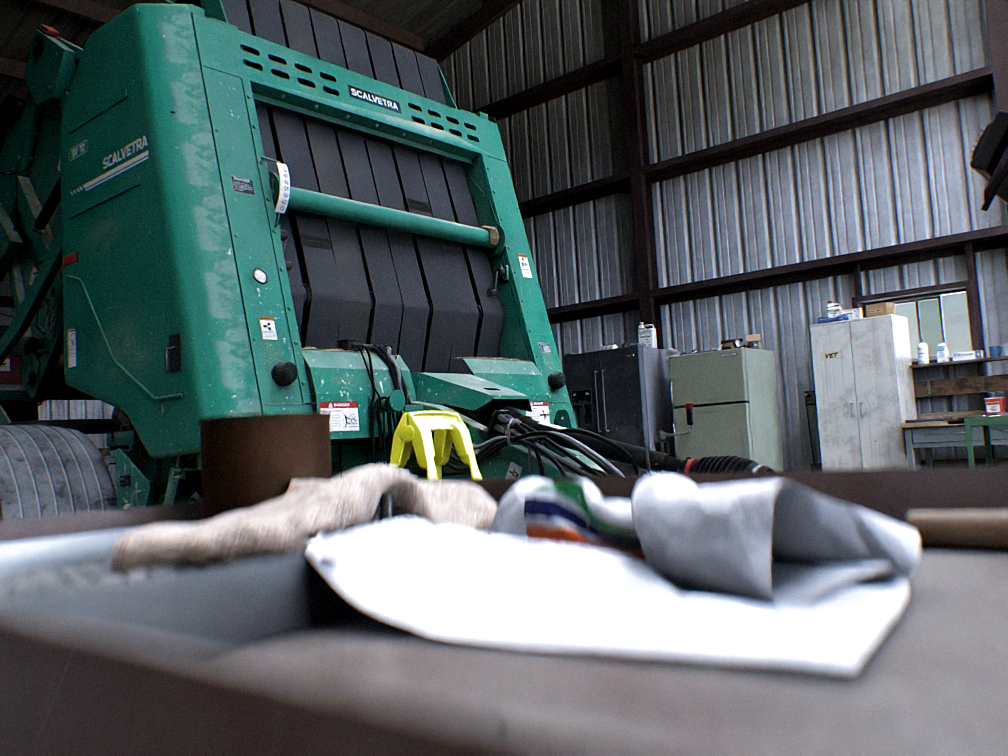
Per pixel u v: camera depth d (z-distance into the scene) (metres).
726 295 9.211
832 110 8.516
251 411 3.419
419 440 1.596
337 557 0.390
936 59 7.905
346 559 0.391
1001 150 1.693
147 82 3.744
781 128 8.645
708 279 9.132
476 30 11.425
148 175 3.711
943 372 7.836
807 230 8.653
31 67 5.333
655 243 9.785
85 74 4.140
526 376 4.700
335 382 3.698
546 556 0.425
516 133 11.181
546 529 0.486
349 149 4.526
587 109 10.492
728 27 9.259
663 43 9.601
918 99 7.937
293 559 0.382
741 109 9.146
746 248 9.074
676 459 3.357
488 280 5.003
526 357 4.892
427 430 1.620
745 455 7.861
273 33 4.407
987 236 7.422
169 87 3.743
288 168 4.152
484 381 4.194
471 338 4.841
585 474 3.502
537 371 4.809
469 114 5.207
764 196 8.984
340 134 4.516
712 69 9.377
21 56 10.839
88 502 3.836
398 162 4.786
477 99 11.645
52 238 5.310
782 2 8.830
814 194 8.615
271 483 0.630
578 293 10.519
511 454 3.678
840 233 8.439
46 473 3.774
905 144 8.069
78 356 4.121
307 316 4.069
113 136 3.934
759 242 8.981
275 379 3.503
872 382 7.563
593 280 10.339
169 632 0.337
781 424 8.791
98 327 3.990
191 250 3.563
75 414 15.649
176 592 0.339
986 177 1.769
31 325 5.533
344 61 4.747
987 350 7.581
